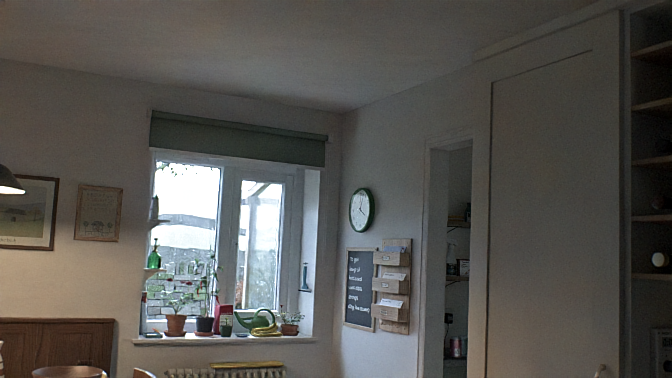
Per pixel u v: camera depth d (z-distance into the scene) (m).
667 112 1.670
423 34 2.805
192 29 2.878
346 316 4.075
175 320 3.828
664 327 1.676
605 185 1.702
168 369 3.662
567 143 1.842
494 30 2.716
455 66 3.235
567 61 1.870
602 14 1.765
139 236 3.718
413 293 3.457
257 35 2.918
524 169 1.988
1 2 2.608
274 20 2.723
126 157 3.717
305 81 3.641
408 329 3.453
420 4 2.482
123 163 3.707
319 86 3.732
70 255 3.540
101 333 3.541
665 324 1.678
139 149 3.755
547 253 1.872
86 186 3.585
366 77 3.504
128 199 3.705
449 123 3.308
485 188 2.131
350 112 4.299
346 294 4.096
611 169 1.689
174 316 3.821
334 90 3.805
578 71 1.829
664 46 1.602
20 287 3.414
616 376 1.617
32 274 3.446
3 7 2.708
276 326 4.091
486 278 2.087
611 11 1.741
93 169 3.629
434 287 3.364
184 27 2.857
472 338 2.120
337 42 2.962
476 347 2.099
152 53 3.254
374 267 3.811
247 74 3.554
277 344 4.058
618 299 1.633
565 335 1.785
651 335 1.639
